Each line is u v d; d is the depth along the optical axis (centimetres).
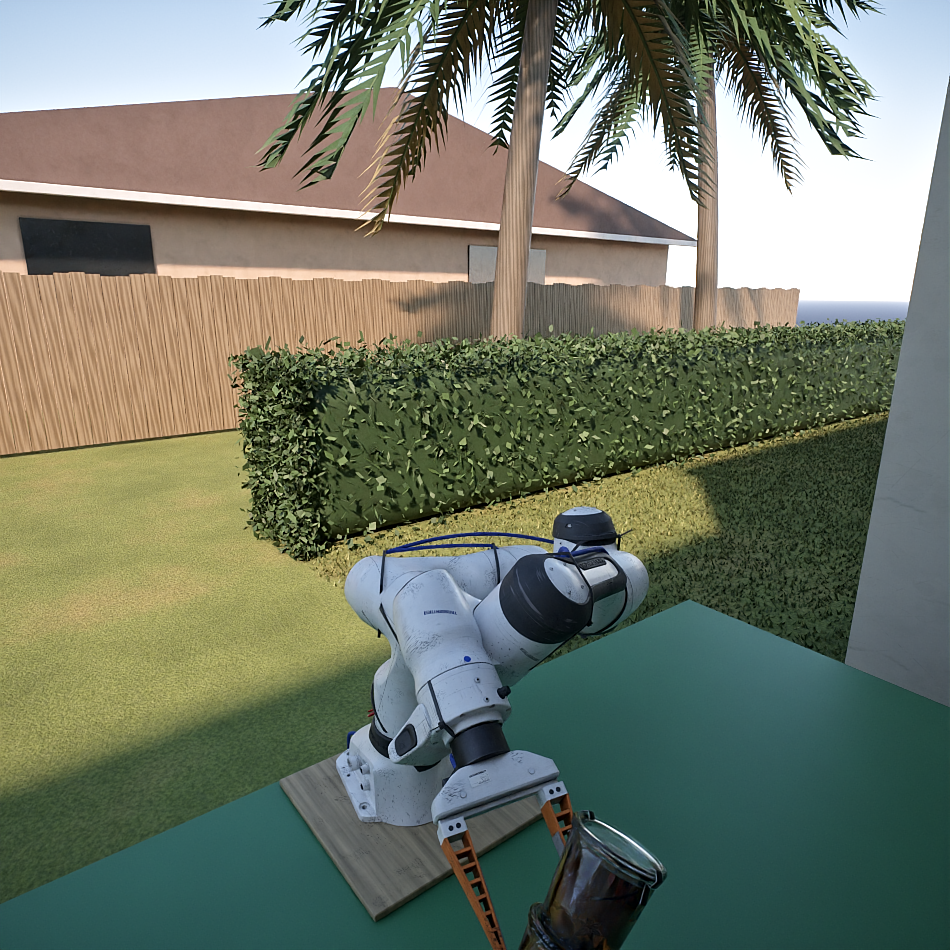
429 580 73.8
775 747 122.4
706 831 103.1
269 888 92.6
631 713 131.9
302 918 88.2
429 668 67.8
